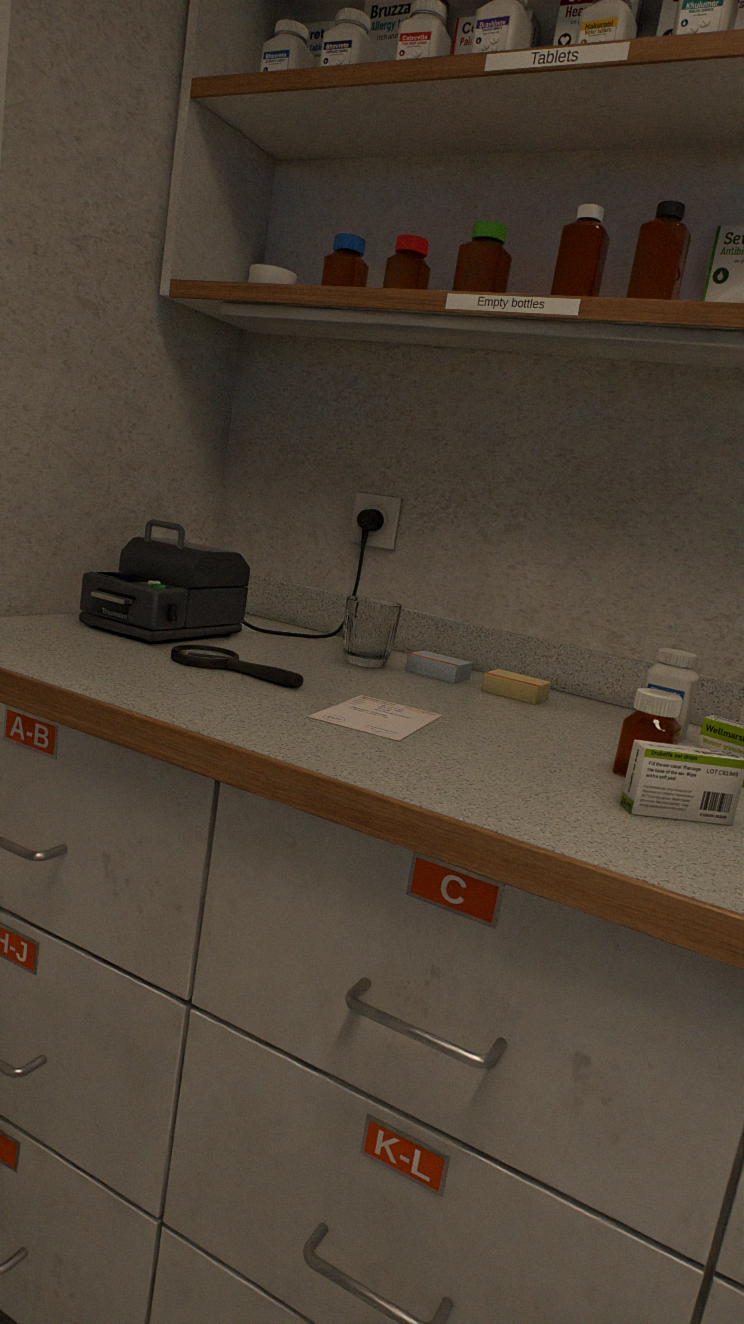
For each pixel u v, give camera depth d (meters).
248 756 0.755
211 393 1.452
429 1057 0.732
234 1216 0.851
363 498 1.393
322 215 1.379
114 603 1.143
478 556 1.324
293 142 1.322
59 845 0.908
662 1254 0.654
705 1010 0.622
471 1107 0.717
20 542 1.179
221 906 0.822
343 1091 0.776
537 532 1.277
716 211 1.117
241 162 1.337
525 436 1.272
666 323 0.955
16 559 1.179
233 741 0.779
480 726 0.983
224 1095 0.842
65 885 0.918
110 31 1.123
